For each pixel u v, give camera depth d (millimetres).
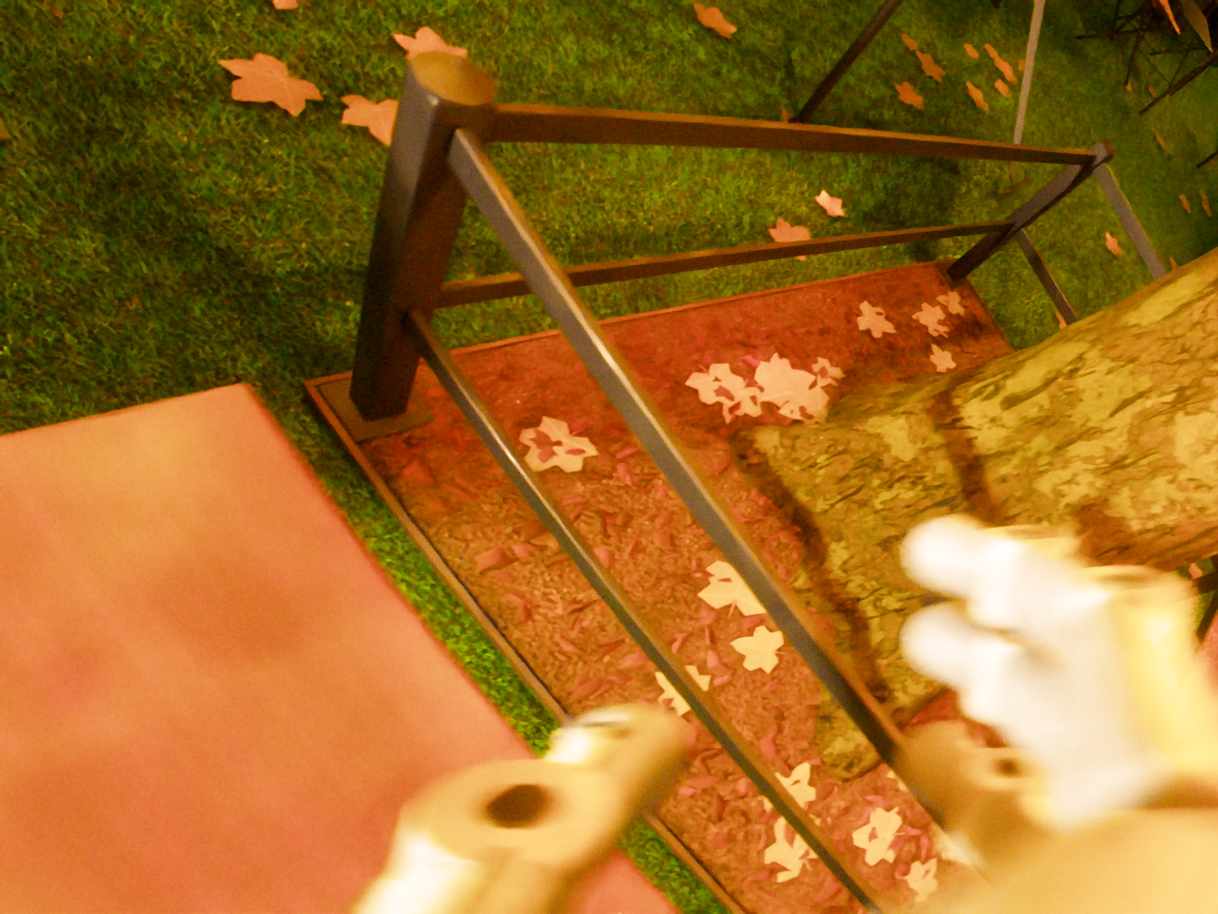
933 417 975
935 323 1530
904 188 1666
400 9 833
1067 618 88
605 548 816
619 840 73
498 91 918
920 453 981
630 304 982
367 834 176
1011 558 102
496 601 701
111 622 147
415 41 827
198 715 155
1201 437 791
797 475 1016
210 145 618
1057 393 892
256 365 603
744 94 1334
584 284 712
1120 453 836
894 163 1671
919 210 1683
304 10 731
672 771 85
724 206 1194
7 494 137
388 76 797
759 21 1443
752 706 891
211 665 161
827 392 1208
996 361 1108
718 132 613
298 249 663
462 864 54
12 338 455
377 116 762
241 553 175
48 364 473
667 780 84
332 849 168
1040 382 902
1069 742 55
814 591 1004
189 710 154
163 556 160
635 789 77
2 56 490
